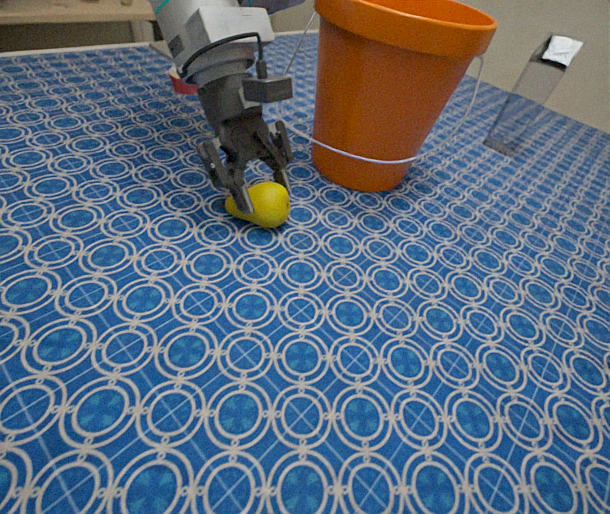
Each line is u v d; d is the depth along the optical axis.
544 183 0.760
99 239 0.431
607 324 0.484
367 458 0.309
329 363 0.368
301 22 2.206
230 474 0.283
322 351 0.376
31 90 0.653
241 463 0.290
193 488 0.272
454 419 0.349
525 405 0.374
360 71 0.451
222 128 0.419
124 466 0.274
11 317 0.342
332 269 0.465
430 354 0.398
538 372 0.407
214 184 0.431
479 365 0.399
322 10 0.441
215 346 0.359
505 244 0.575
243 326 0.381
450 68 0.446
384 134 0.509
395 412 0.343
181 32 0.372
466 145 0.830
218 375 0.338
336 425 0.325
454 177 0.707
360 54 0.437
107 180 0.511
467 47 0.419
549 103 1.501
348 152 0.548
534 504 0.307
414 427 0.336
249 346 0.365
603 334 0.469
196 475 0.278
